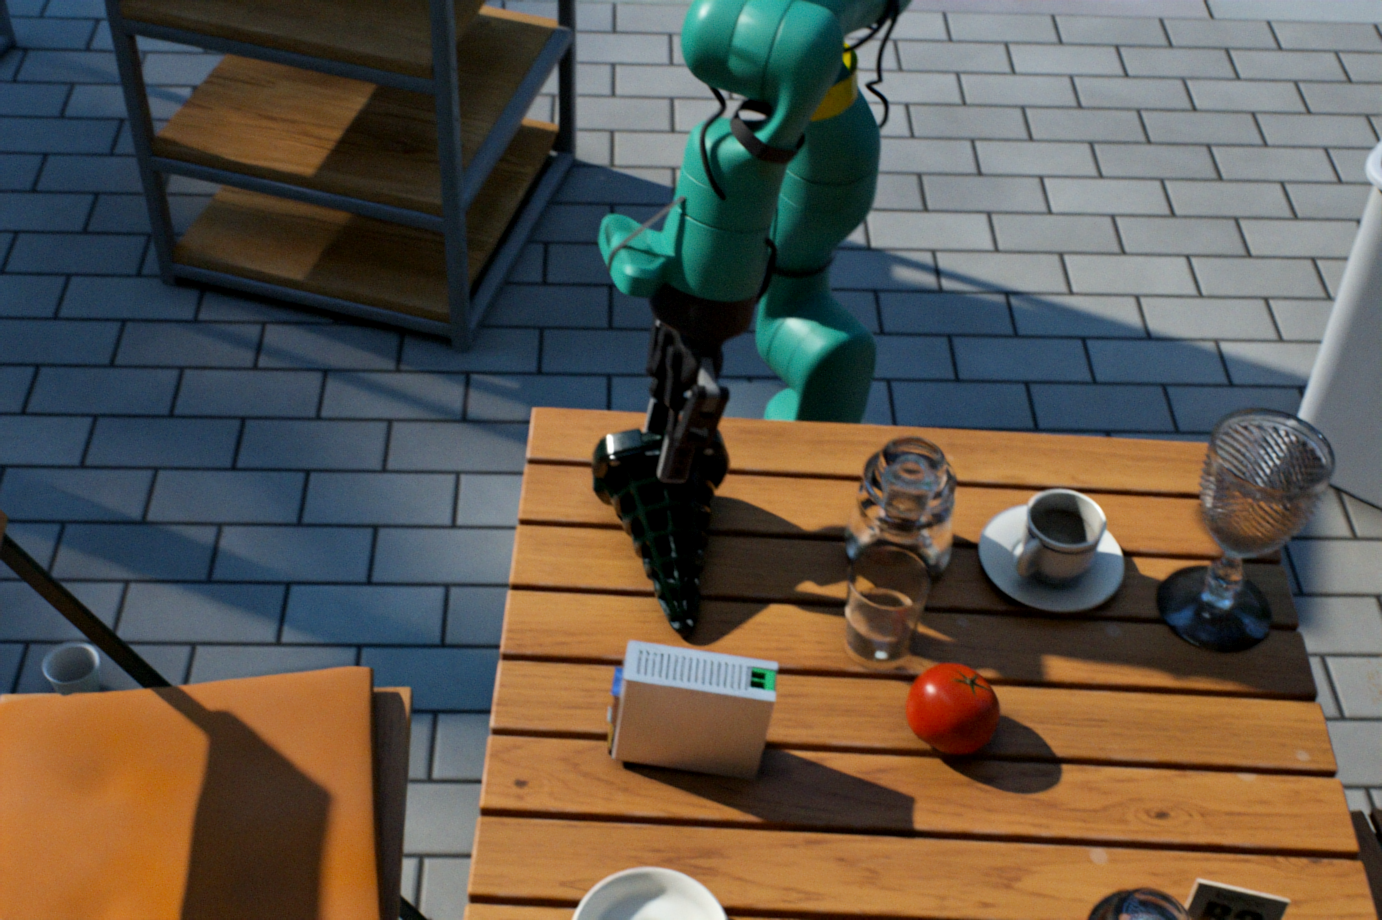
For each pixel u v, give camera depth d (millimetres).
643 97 3107
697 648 1345
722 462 1389
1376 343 2328
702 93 3124
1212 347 2714
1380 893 1531
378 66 2323
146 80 3077
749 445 1498
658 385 1359
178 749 1534
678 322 1273
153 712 1561
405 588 2315
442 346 2640
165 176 2893
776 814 1245
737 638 1353
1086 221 2918
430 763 2129
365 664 2227
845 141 1564
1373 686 2273
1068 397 2623
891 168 2995
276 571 2325
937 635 1364
